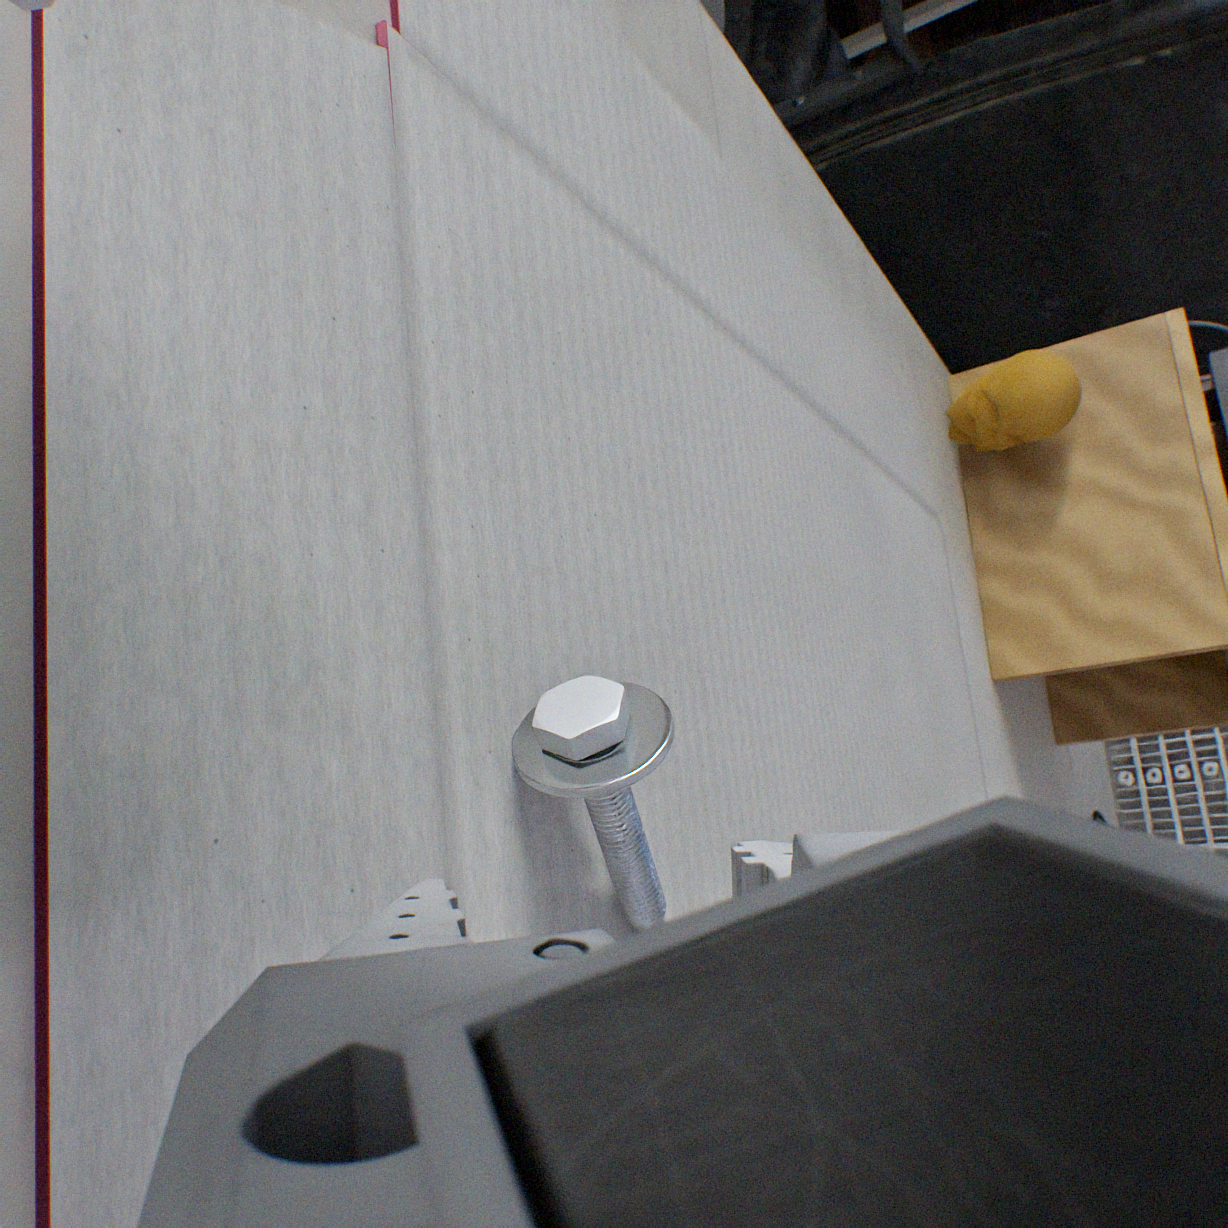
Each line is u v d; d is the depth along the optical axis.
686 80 0.381
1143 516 0.693
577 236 0.272
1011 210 1.227
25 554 0.128
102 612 0.132
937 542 0.622
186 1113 0.066
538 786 0.192
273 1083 0.060
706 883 0.269
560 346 0.252
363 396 0.185
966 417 0.721
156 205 0.152
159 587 0.140
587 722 0.192
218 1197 0.050
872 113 1.167
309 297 0.177
